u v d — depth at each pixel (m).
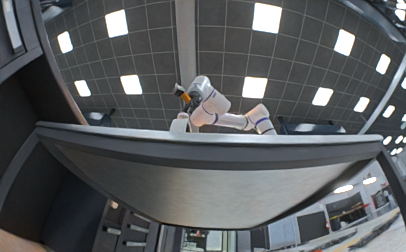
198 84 0.675
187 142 0.263
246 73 3.342
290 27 2.432
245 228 1.493
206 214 0.772
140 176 0.410
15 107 0.365
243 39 2.773
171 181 0.408
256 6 2.234
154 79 3.565
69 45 2.606
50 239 0.395
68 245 0.440
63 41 2.469
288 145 0.257
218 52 3.026
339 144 0.253
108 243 0.681
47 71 0.363
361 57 2.427
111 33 2.605
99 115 3.726
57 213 0.581
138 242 1.125
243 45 2.868
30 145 0.240
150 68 3.340
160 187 0.462
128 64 3.241
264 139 0.259
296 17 2.248
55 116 0.577
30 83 0.392
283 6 2.142
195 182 0.397
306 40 2.557
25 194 0.370
